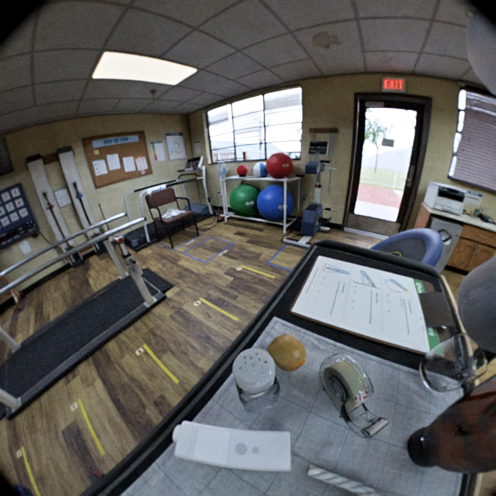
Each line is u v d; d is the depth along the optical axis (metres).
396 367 0.193
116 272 2.100
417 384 0.164
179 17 0.629
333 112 2.000
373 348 0.228
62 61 0.551
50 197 1.702
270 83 2.111
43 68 0.480
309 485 0.099
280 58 1.390
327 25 0.771
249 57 1.357
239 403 0.183
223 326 1.350
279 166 2.388
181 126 3.345
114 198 2.718
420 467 0.081
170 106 2.594
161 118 2.898
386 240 1.226
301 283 0.378
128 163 2.715
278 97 2.306
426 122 1.391
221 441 0.131
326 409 0.167
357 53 1.097
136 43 0.777
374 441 0.123
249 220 3.453
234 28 0.862
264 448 0.124
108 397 0.794
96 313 1.394
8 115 0.643
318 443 0.135
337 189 2.570
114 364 1.009
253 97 2.510
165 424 0.153
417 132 1.605
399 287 0.329
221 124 3.116
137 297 1.607
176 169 3.655
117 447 0.552
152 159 3.101
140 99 1.947
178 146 3.476
